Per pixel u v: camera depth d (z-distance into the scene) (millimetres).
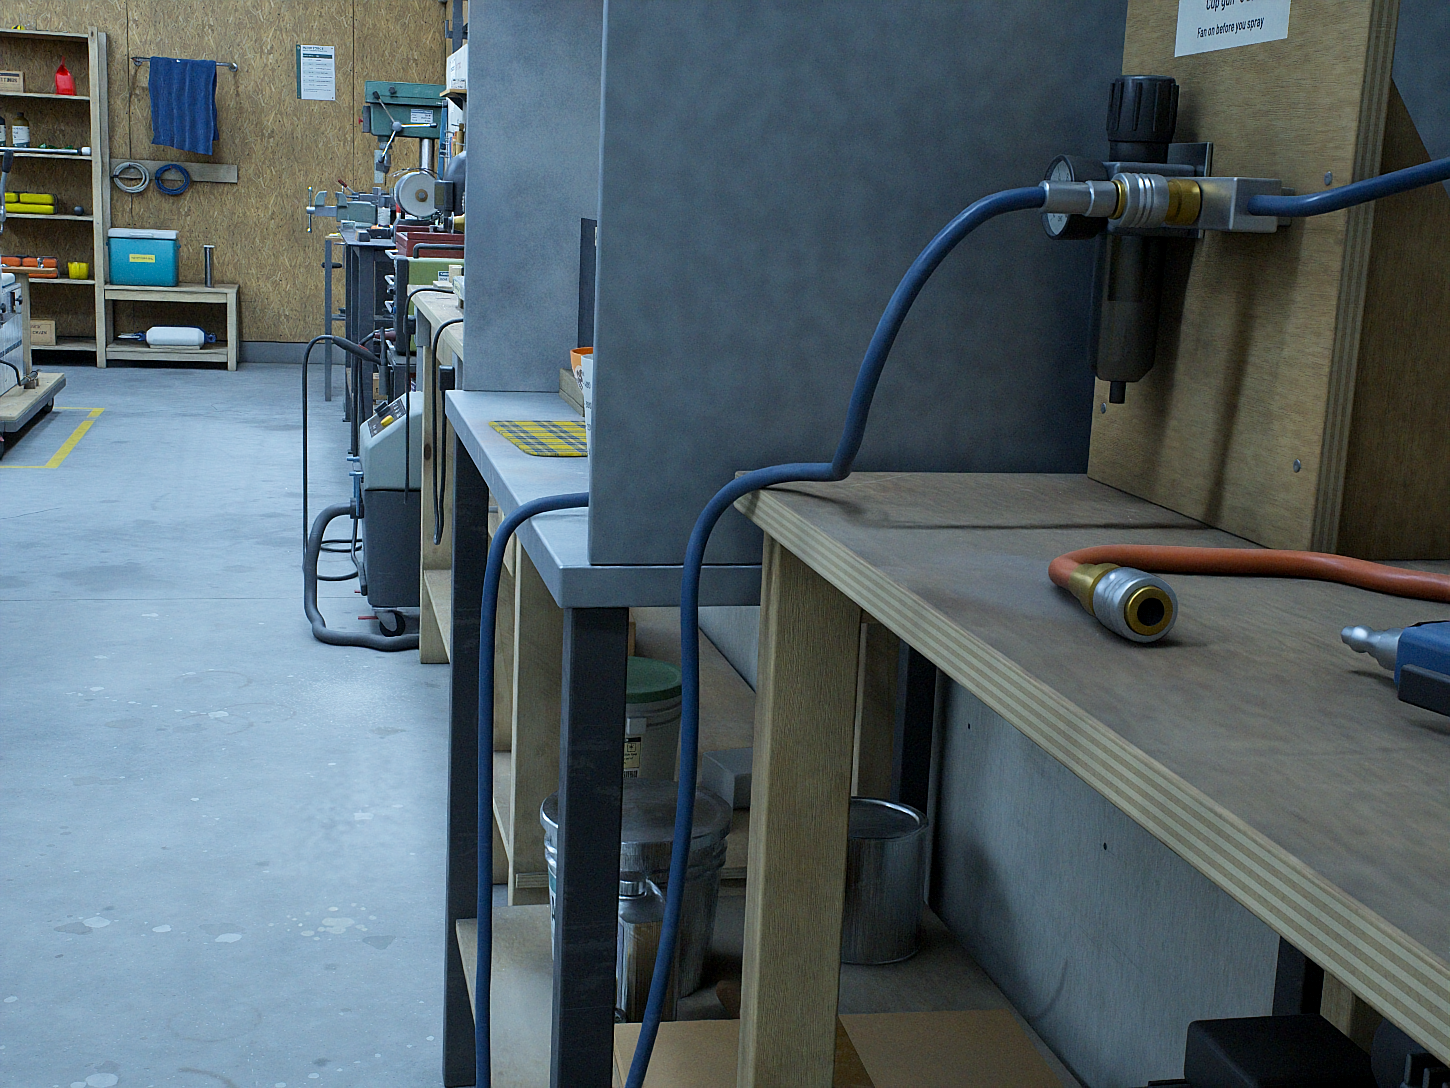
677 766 2864
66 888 2862
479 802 1392
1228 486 1037
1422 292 953
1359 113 914
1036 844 2067
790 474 1100
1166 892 1759
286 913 2800
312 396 9130
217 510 6019
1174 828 591
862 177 1201
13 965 2585
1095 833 1914
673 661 3493
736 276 1195
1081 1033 1950
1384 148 932
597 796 1250
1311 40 955
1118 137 1070
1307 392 957
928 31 1192
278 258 10487
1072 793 1971
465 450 2136
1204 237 1066
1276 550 922
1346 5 923
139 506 6027
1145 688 698
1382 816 563
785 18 1170
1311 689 708
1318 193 901
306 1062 2339
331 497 6351
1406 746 638
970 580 881
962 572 899
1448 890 504
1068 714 672
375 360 5182
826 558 981
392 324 9525
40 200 9819
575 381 2017
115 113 10144
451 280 4079
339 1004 2504
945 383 1243
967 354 1242
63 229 10201
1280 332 983
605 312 1181
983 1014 1779
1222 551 917
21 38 9965
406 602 4432
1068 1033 1983
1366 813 565
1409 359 959
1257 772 601
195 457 7078
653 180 1171
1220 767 604
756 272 1198
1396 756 626
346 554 5423
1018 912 2120
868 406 985
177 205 10309
